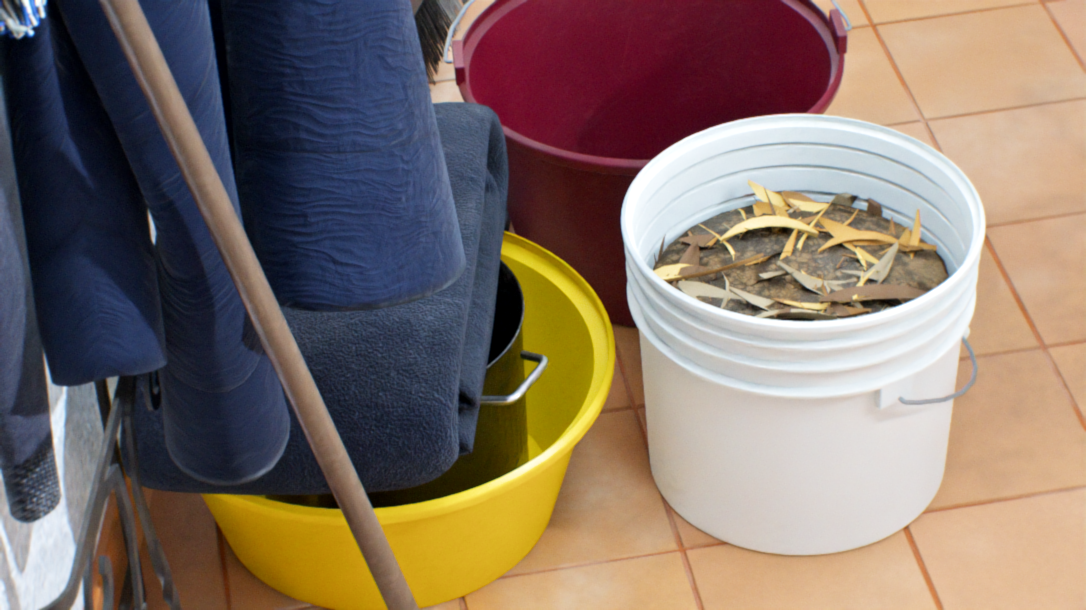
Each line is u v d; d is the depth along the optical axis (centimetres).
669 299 225.8
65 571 216.5
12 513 186.9
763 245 238.7
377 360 212.5
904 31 304.7
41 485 185.4
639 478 246.4
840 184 245.6
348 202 179.7
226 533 235.4
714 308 221.2
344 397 211.8
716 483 234.9
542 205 255.8
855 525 235.7
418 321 214.3
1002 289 266.5
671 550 238.9
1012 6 308.3
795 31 268.4
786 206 243.5
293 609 234.9
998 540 238.1
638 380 257.5
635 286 231.8
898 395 226.4
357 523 190.7
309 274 180.4
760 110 275.4
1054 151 284.9
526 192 256.4
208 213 171.0
